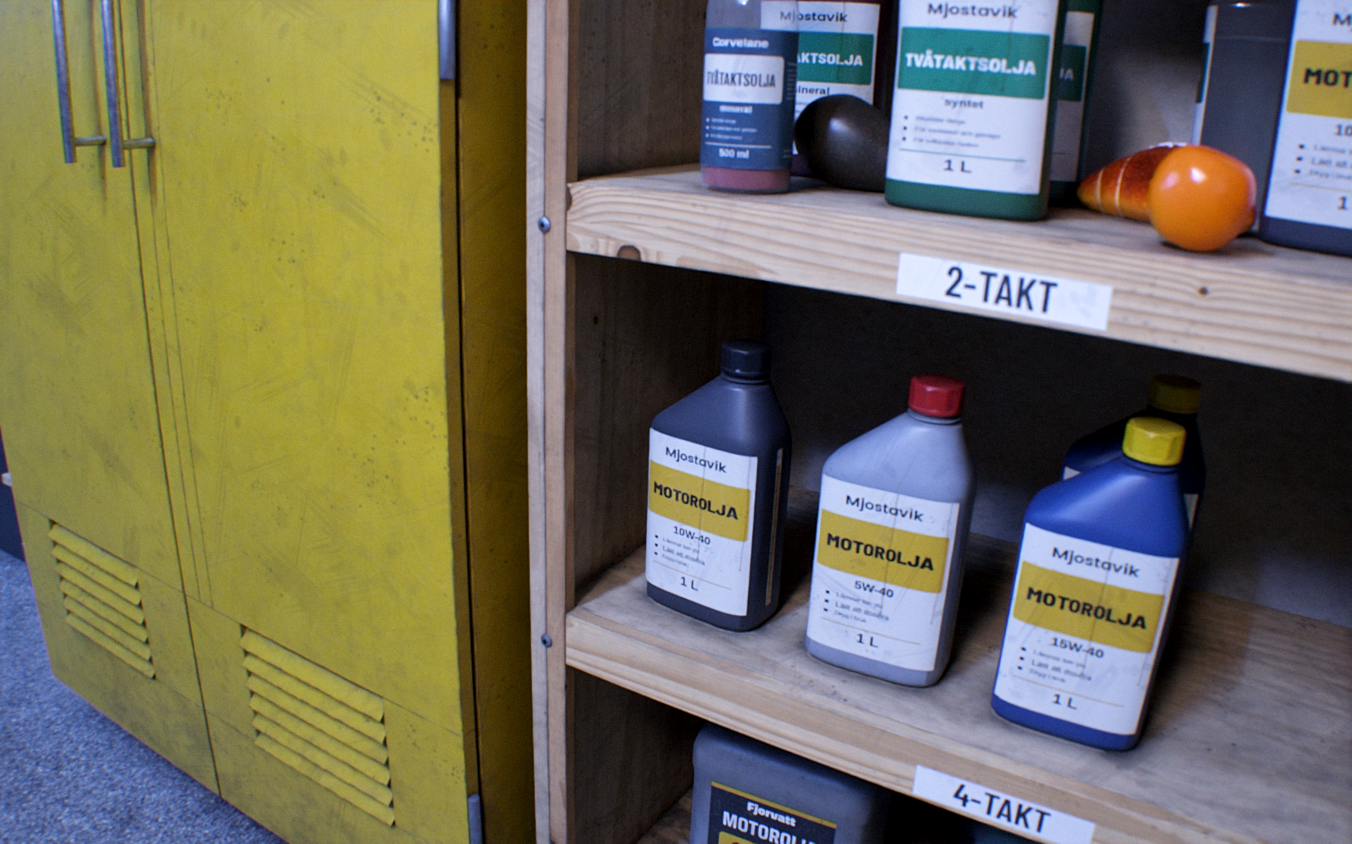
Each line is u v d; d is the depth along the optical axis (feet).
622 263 2.867
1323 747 2.286
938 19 2.067
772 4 2.698
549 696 2.989
